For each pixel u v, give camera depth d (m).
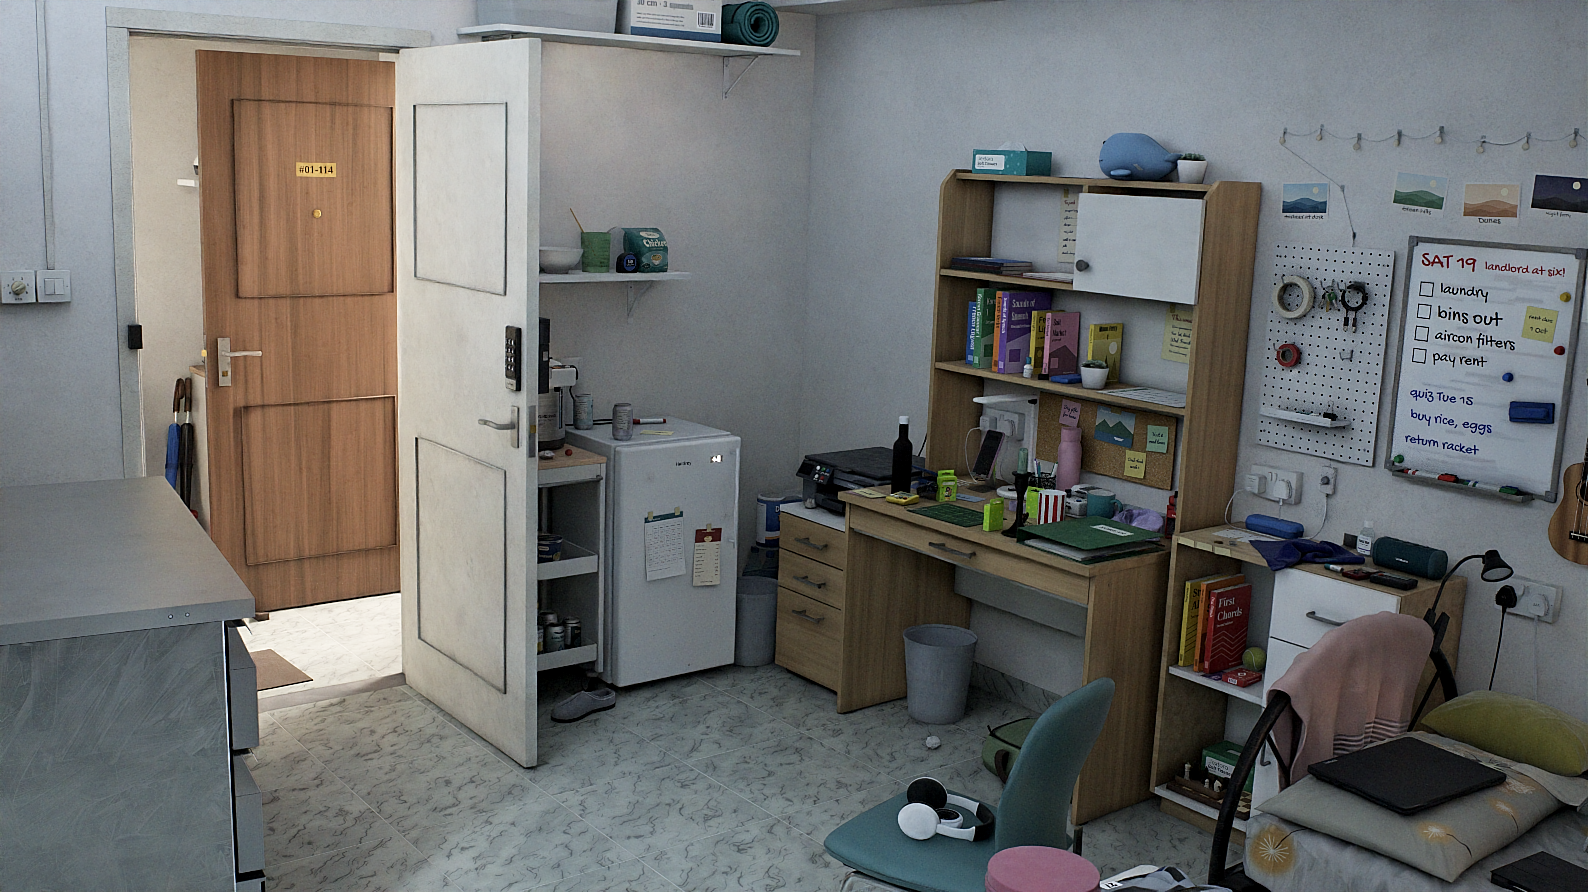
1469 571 3.719
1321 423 3.883
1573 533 3.427
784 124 5.532
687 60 5.230
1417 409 3.785
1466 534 3.717
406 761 4.351
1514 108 3.526
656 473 4.853
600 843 3.883
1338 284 3.828
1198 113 4.243
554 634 4.855
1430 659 3.666
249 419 5.501
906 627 4.966
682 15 4.861
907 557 4.913
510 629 4.315
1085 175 4.591
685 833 3.961
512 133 4.050
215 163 5.269
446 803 4.082
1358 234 3.882
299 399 5.605
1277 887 3.008
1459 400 3.693
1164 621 4.160
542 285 5.033
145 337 5.627
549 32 4.562
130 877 2.940
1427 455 3.774
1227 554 3.912
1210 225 3.981
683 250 5.355
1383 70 3.784
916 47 5.129
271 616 5.629
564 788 4.212
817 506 5.113
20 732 2.789
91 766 2.866
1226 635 4.074
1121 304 4.505
